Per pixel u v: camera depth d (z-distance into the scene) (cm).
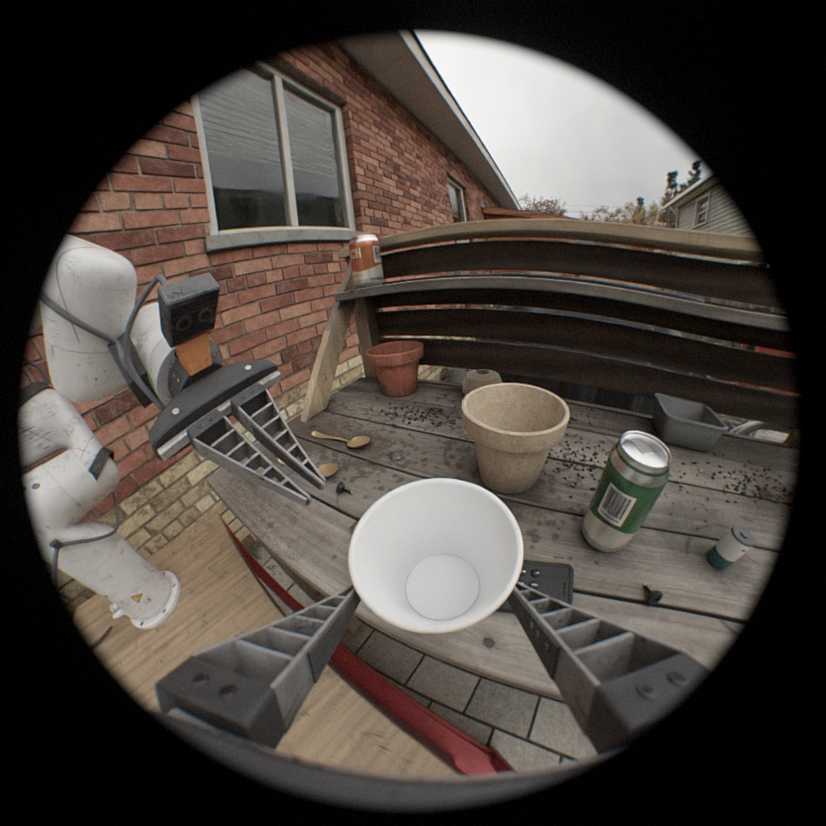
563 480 30.9
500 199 436.9
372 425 49.9
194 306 12.1
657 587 14.6
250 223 168.1
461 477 34.9
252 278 98.7
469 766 31.1
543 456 27.3
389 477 36.7
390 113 128.2
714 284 22.9
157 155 41.2
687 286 26.2
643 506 15.4
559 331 46.4
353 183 133.8
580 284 29.2
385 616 9.5
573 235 33.3
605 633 5.3
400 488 15.2
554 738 37.6
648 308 32.9
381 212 161.6
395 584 16.2
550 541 23.6
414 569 19.0
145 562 25.9
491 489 32.1
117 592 19.2
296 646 6.3
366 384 69.4
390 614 10.0
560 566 19.9
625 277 32.9
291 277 118.2
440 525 17.5
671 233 21.4
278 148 85.6
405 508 16.0
